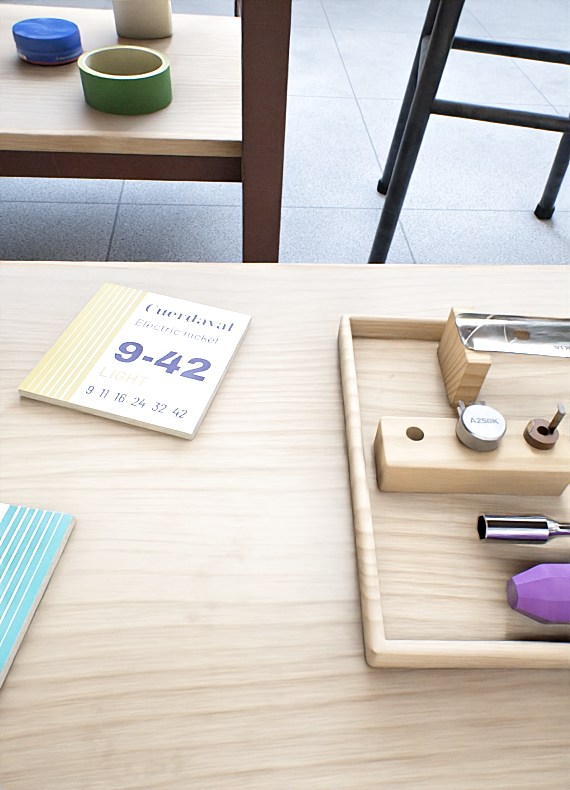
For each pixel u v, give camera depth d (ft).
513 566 0.975
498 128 3.648
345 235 2.737
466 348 1.130
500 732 0.825
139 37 2.511
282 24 1.592
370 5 5.173
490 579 0.956
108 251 2.525
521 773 0.794
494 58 4.490
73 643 0.865
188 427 1.119
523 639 0.895
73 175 2.014
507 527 0.945
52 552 0.931
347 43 4.481
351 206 2.913
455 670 0.877
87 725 0.796
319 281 1.484
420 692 0.853
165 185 2.919
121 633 0.879
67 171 2.002
